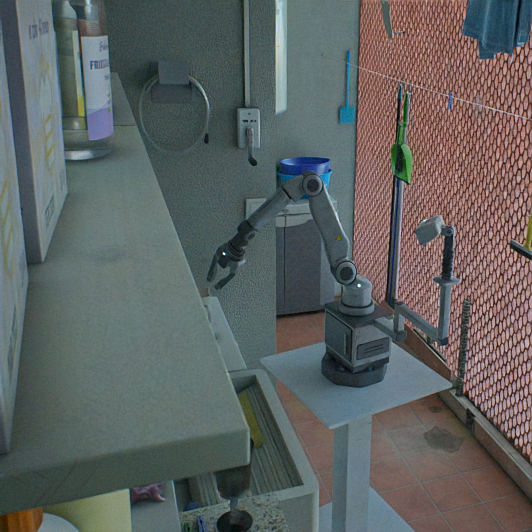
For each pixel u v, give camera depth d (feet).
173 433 1.109
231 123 8.438
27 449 1.049
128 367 1.300
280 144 15.518
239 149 8.563
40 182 1.806
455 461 10.701
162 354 1.356
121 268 1.778
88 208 2.268
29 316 1.482
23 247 1.599
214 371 1.304
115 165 2.878
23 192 1.717
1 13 1.598
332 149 16.050
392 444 11.033
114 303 1.571
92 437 1.087
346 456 7.998
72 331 1.427
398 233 13.983
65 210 2.232
